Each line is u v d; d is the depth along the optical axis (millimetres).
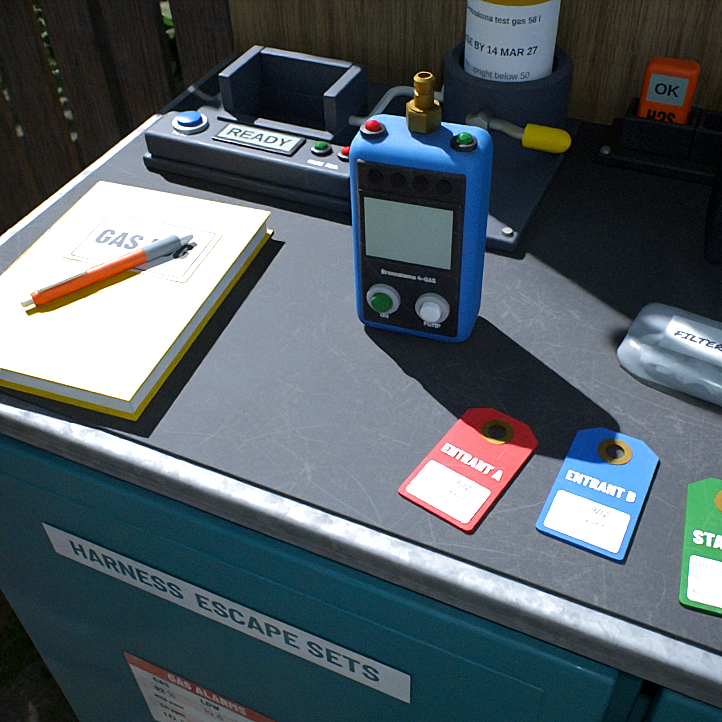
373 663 564
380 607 517
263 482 518
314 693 644
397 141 511
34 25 1257
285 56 784
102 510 596
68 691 941
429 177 506
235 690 712
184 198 709
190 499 535
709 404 553
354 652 569
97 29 1214
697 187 733
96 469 564
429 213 520
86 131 1347
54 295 613
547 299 633
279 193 735
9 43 1292
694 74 704
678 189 732
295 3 873
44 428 561
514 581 467
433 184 509
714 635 438
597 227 696
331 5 857
